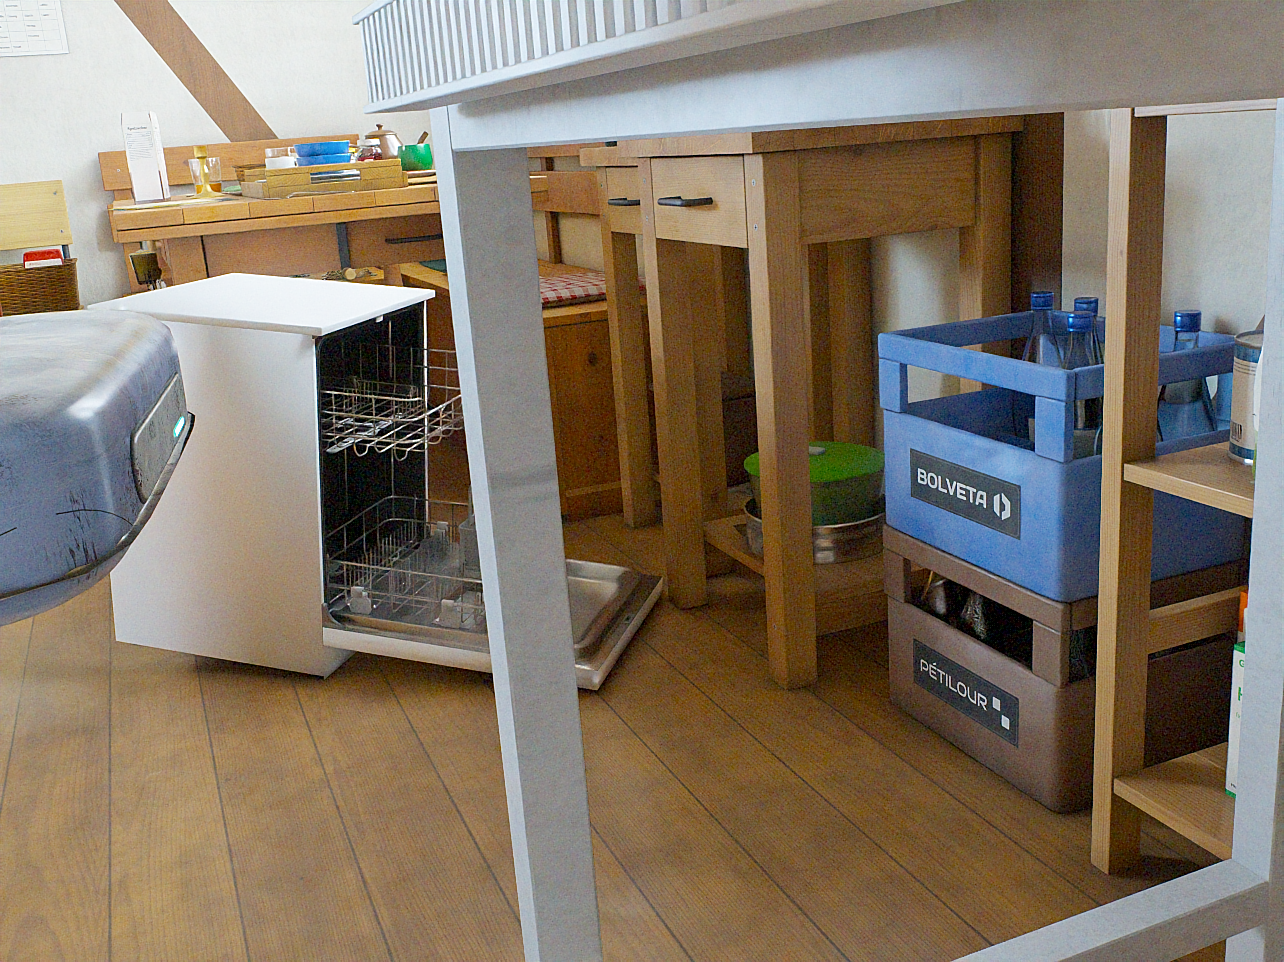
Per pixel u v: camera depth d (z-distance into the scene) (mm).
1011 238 1847
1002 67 230
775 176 1672
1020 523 1452
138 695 2023
